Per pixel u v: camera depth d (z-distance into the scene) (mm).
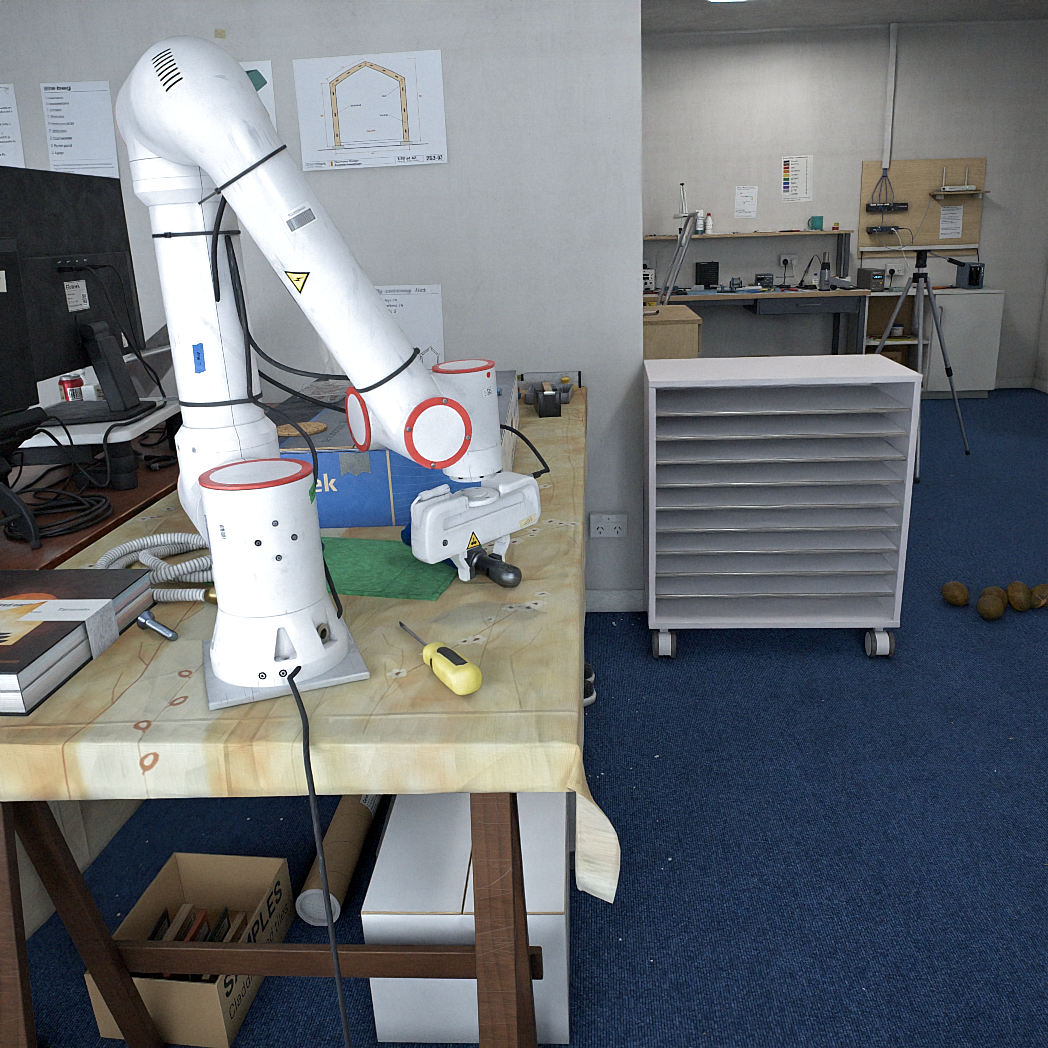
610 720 2313
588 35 2452
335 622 995
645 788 2027
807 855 1787
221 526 912
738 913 1644
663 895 1698
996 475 4308
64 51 2541
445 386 1108
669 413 2420
